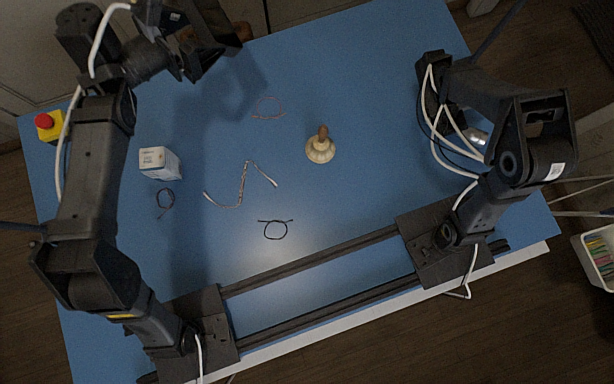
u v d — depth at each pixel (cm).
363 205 86.7
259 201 87.0
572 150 43.8
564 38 196.6
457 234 68.9
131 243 85.2
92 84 48.1
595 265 94.8
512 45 195.9
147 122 91.3
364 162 88.9
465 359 164.3
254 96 92.5
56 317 169.0
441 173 88.2
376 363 164.2
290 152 89.5
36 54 134.7
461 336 166.3
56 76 149.2
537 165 43.8
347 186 87.7
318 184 87.8
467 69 60.1
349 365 164.1
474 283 171.0
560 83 191.3
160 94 92.8
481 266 80.1
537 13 199.8
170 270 83.9
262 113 91.6
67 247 41.2
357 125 90.8
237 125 91.0
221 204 86.9
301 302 82.3
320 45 95.3
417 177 88.0
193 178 88.3
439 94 66.3
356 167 88.6
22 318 169.0
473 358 164.4
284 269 80.9
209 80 93.5
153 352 63.3
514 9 70.2
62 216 41.5
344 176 88.2
